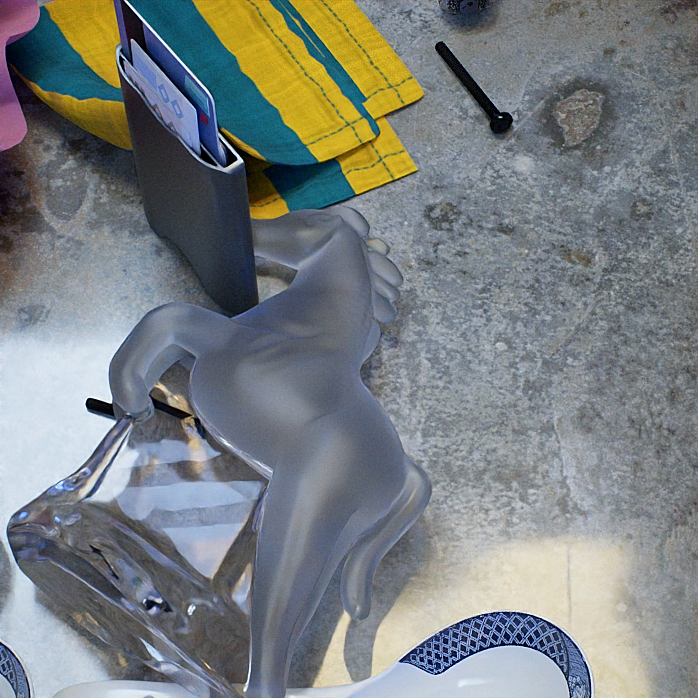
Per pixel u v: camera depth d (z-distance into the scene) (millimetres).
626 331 662
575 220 683
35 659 610
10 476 640
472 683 600
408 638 612
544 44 718
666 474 637
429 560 624
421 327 664
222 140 595
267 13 721
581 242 678
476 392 652
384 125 701
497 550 625
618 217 683
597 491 635
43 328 665
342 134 696
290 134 694
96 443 645
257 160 693
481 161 695
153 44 583
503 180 691
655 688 604
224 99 703
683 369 655
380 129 700
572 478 637
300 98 703
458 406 650
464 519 631
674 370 655
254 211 680
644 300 667
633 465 639
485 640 597
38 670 609
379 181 690
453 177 692
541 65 714
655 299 668
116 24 719
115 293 671
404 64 713
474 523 630
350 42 717
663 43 718
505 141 698
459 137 699
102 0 721
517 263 675
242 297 654
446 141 699
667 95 707
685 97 706
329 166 693
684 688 603
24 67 698
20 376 657
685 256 675
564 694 583
